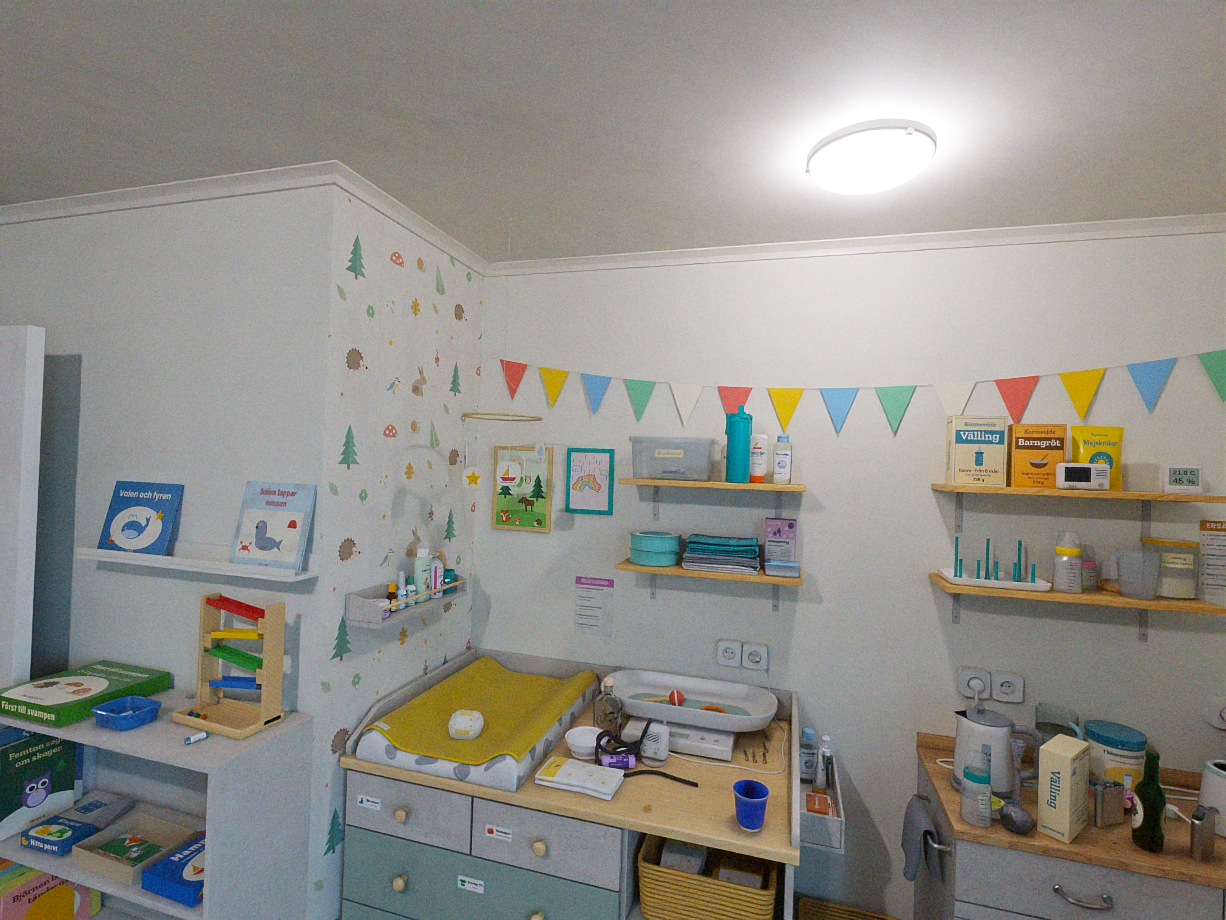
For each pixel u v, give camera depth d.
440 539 2.102
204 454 1.682
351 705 1.694
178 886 1.315
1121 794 1.475
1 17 1.049
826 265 1.976
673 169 1.513
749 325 2.044
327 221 1.576
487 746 1.630
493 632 2.296
